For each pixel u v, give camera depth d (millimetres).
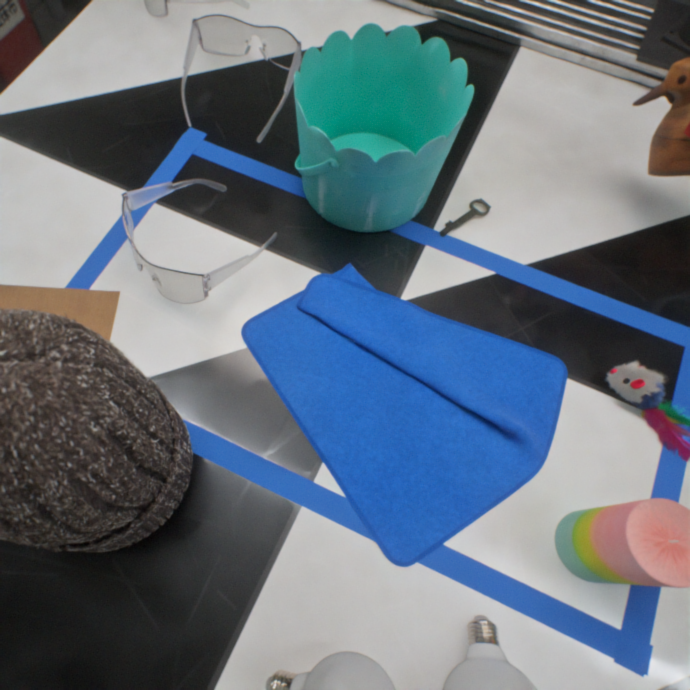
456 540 440
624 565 355
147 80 635
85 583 420
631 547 344
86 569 424
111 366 295
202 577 424
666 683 404
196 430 470
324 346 504
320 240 552
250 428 472
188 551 431
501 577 429
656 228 569
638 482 463
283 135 607
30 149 589
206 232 552
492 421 466
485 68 657
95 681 394
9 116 606
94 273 529
